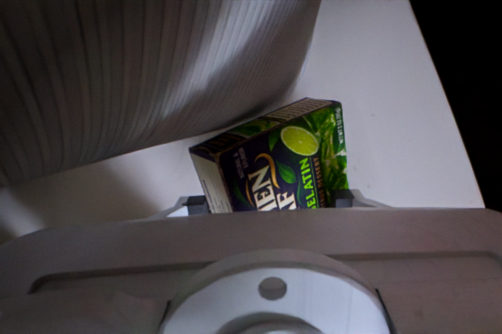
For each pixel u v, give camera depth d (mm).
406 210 130
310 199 173
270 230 115
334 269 77
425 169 209
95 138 54
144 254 103
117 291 72
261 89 116
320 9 166
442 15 700
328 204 183
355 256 105
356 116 195
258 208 153
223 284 75
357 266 103
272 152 144
